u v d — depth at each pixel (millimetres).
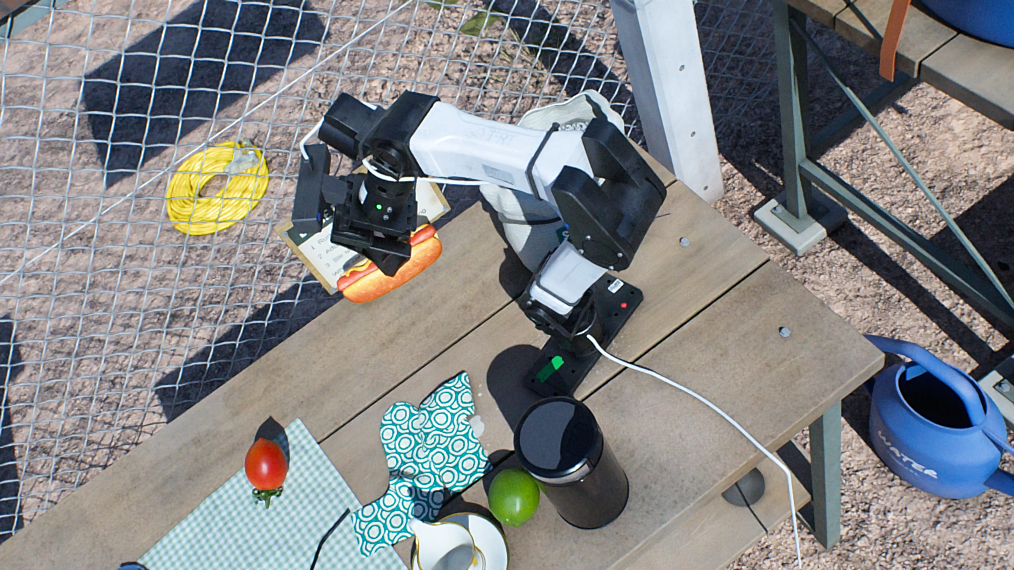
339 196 1048
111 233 2758
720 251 1215
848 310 1868
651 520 1042
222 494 1246
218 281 2497
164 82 3124
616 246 833
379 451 1208
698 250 1226
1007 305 1535
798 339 1110
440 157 899
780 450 1528
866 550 1606
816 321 1115
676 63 1741
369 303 1357
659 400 1122
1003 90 1217
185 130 2933
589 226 827
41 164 3078
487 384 1213
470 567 1018
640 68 1770
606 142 820
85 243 2770
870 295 1871
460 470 1151
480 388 1213
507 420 1173
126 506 1288
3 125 3290
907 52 1302
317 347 1341
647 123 1935
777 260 1985
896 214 1957
